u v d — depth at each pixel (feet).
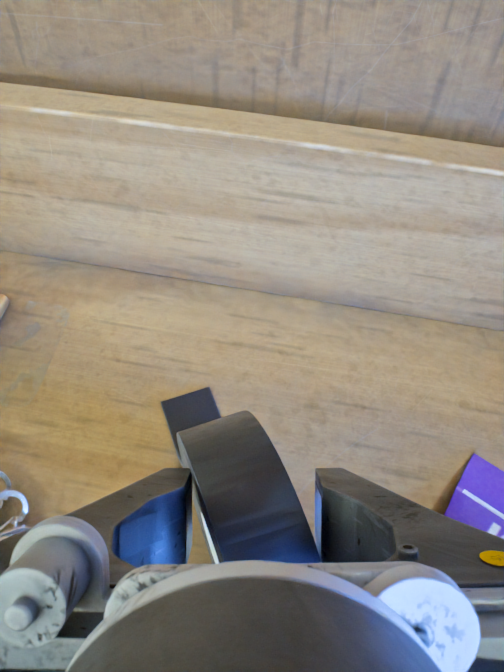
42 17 0.770
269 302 0.970
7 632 0.250
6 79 0.866
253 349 0.909
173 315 0.947
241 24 0.729
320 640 0.170
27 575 0.250
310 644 0.167
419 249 0.826
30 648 0.264
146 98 0.850
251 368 0.887
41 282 0.984
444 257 0.829
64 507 0.743
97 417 0.826
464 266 0.836
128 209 0.873
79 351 0.897
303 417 0.836
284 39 0.735
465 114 0.772
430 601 0.225
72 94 0.771
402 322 0.952
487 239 0.784
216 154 0.754
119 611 0.218
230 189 0.800
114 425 0.819
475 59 0.707
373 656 0.171
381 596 0.225
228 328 0.934
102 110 0.748
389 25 0.694
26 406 0.833
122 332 0.922
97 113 0.744
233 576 0.211
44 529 0.291
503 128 0.777
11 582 0.250
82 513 0.420
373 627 0.192
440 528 0.387
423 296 0.909
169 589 0.212
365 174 0.734
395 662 0.175
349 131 0.734
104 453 0.792
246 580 0.206
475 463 0.794
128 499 0.456
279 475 0.498
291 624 0.177
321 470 0.548
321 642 0.169
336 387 0.870
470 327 0.950
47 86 0.864
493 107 0.755
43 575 0.250
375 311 0.965
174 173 0.795
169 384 0.864
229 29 0.737
